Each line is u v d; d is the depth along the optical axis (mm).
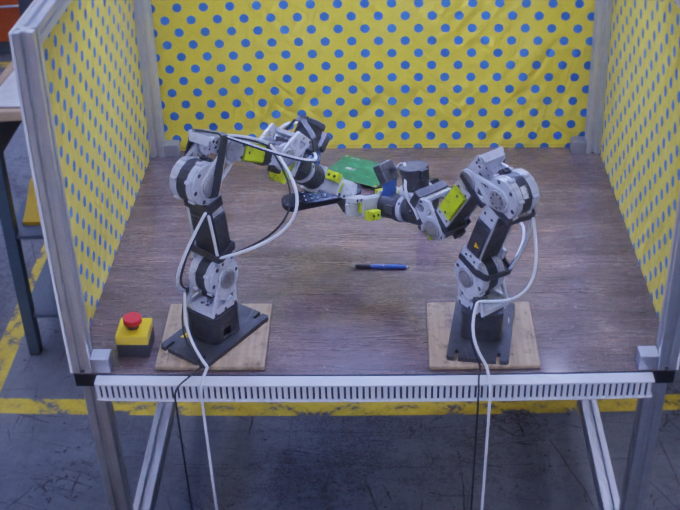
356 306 2477
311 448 3275
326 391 2268
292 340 2378
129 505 2553
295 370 2292
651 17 2412
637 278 2541
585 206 2820
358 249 2674
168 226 2785
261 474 3186
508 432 3310
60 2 2054
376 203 2439
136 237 2745
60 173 2075
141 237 2744
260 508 3070
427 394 2262
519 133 3077
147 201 2894
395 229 2746
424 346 2349
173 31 2938
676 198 2245
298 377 2277
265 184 2953
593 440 2938
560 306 2457
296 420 3382
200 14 2911
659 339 2245
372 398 2271
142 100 2990
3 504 3085
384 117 3062
